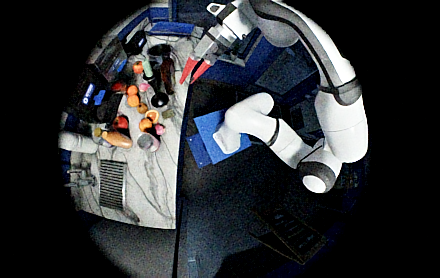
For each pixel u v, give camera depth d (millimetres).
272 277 1014
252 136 1629
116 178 338
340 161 171
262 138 358
